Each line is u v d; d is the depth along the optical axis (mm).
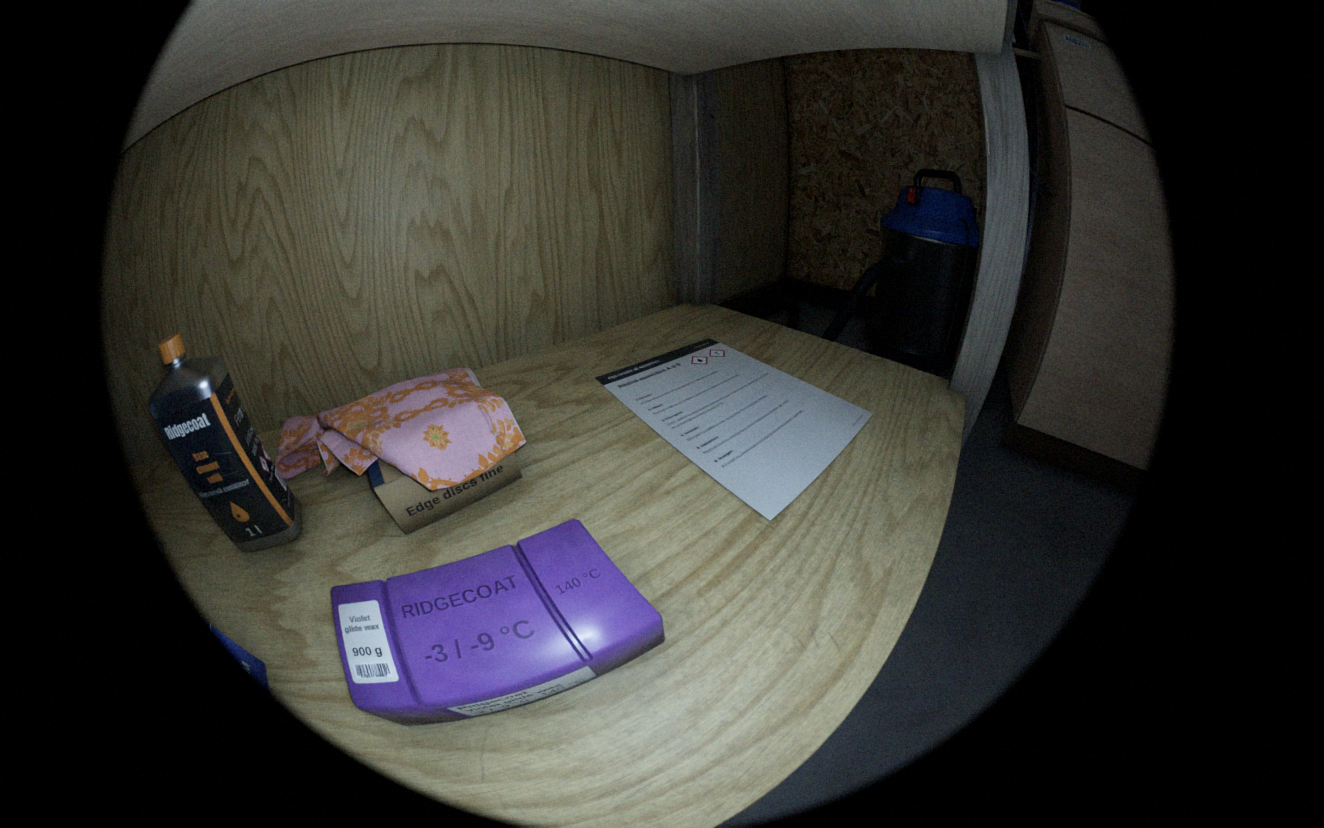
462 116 443
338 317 387
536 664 90
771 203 1187
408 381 303
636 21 346
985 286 284
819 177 1141
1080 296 208
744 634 136
